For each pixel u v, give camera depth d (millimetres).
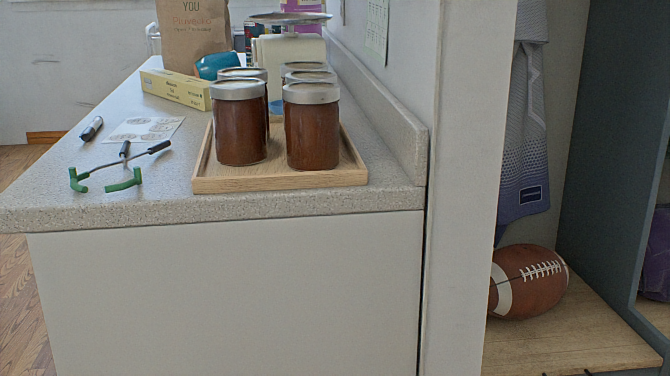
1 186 3397
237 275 853
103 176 890
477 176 837
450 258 881
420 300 939
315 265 863
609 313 1357
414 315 916
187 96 1301
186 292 853
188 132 1114
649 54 1201
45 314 837
